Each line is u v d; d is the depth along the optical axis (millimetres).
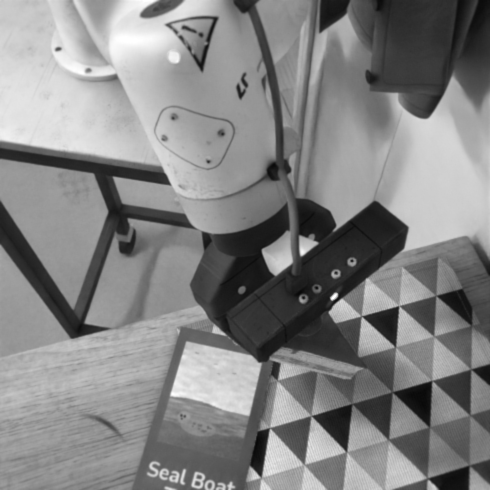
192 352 623
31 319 1563
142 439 589
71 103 742
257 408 594
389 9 485
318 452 577
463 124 658
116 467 578
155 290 1595
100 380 617
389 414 592
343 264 378
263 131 363
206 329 636
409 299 648
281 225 411
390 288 654
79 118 731
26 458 583
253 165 365
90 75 750
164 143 356
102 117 732
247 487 564
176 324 644
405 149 819
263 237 406
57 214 1708
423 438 581
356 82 929
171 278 1610
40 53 782
